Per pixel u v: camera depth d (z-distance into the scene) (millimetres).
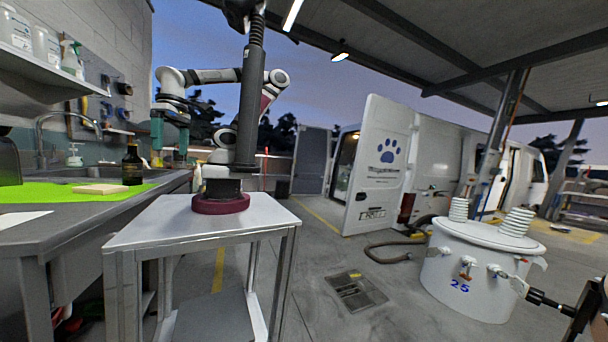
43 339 279
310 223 2082
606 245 2177
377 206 1928
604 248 2071
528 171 3644
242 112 406
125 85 1271
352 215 1760
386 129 1717
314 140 3351
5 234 247
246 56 386
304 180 3468
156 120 368
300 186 3466
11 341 252
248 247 1434
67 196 427
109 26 1185
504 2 1347
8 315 245
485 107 3467
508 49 1845
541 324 920
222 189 485
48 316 284
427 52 2001
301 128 3225
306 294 989
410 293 1065
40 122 706
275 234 439
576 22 1465
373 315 889
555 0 1300
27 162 755
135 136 1597
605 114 2880
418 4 1422
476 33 1669
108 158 1276
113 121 1261
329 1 1462
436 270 1059
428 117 2098
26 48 609
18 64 607
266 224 427
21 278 242
